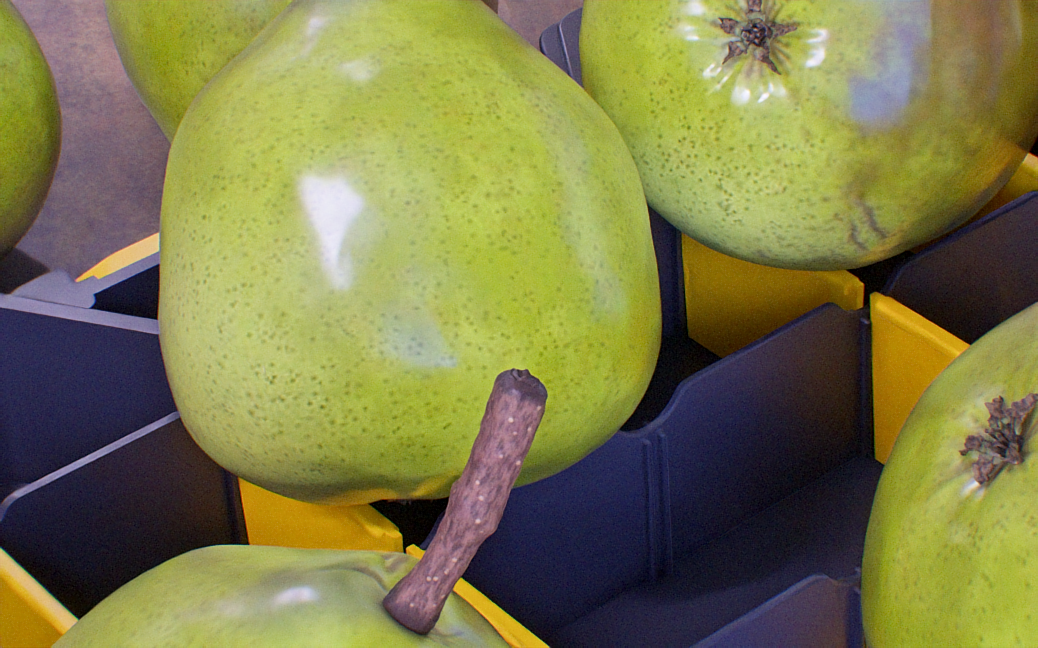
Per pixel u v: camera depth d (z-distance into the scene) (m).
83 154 0.640
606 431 0.455
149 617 0.352
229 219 0.442
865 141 0.476
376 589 0.351
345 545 0.482
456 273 0.432
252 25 0.570
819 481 0.525
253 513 0.506
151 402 0.518
